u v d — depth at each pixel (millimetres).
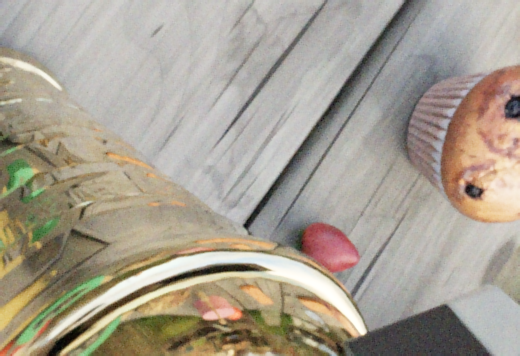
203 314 63
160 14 232
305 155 290
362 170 304
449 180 275
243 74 257
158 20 232
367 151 302
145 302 64
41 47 215
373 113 297
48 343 62
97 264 69
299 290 72
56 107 142
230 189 270
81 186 94
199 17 239
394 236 330
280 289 70
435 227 343
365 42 282
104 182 96
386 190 316
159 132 246
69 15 216
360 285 329
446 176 275
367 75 292
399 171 317
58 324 62
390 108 301
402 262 338
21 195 96
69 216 86
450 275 363
